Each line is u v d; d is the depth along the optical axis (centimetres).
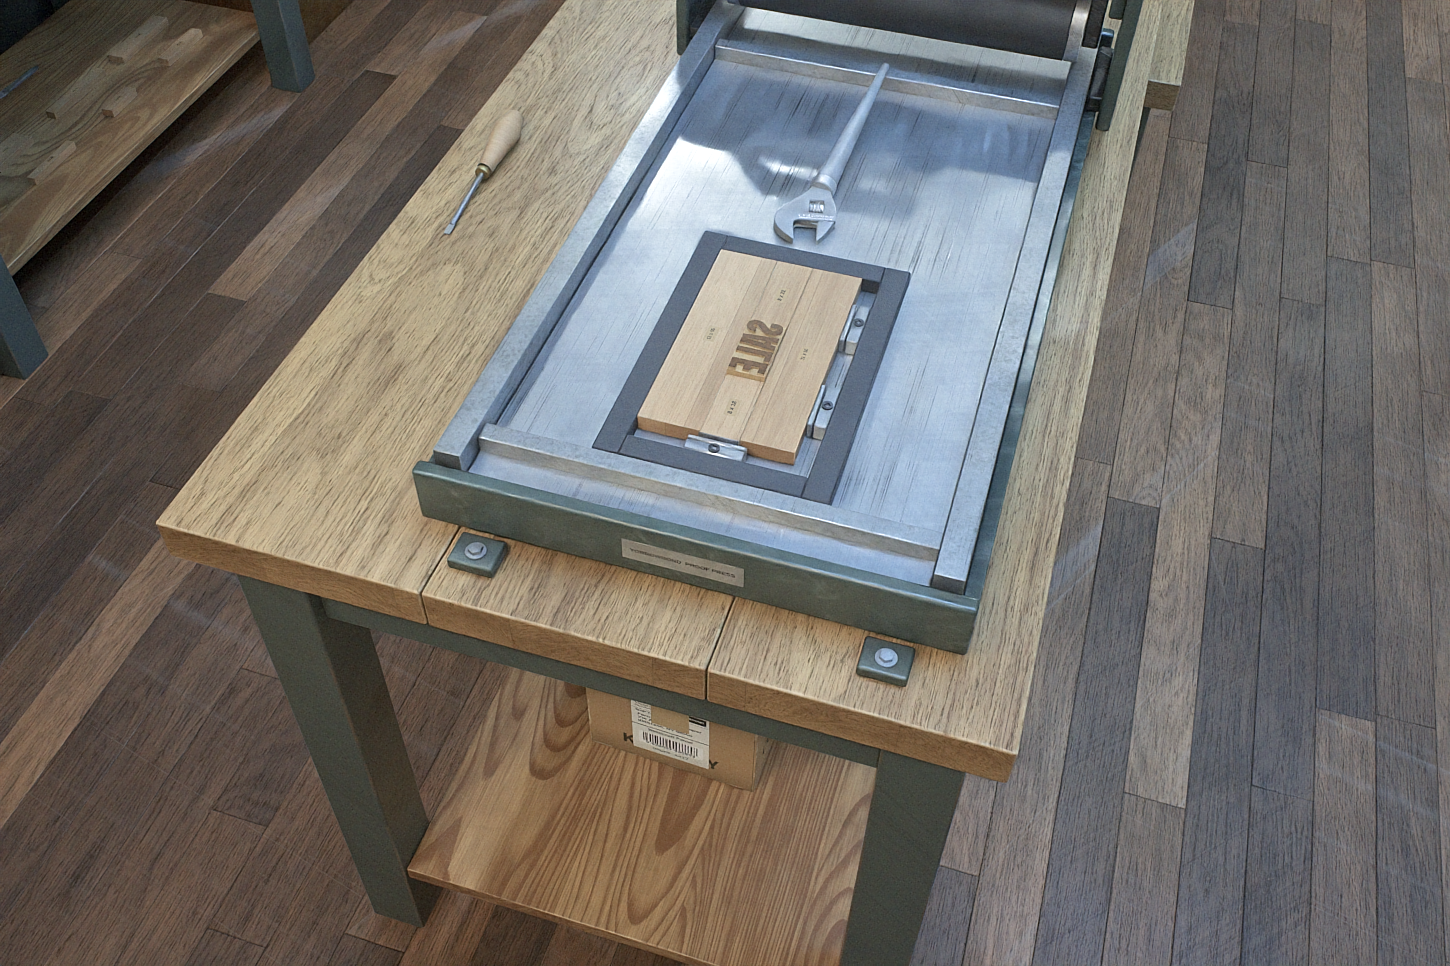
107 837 179.5
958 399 114.8
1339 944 172.3
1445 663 201.7
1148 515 220.5
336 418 120.5
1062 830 182.4
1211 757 190.4
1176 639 203.9
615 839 163.0
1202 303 256.3
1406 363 245.9
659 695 116.5
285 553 110.1
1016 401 115.6
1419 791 187.2
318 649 125.9
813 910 157.5
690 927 155.9
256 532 111.5
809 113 143.5
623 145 149.5
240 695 194.7
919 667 103.5
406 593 108.1
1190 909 175.2
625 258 126.8
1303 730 193.5
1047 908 175.0
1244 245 268.3
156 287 254.6
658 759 169.5
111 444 227.3
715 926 156.0
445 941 170.8
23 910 172.5
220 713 192.6
